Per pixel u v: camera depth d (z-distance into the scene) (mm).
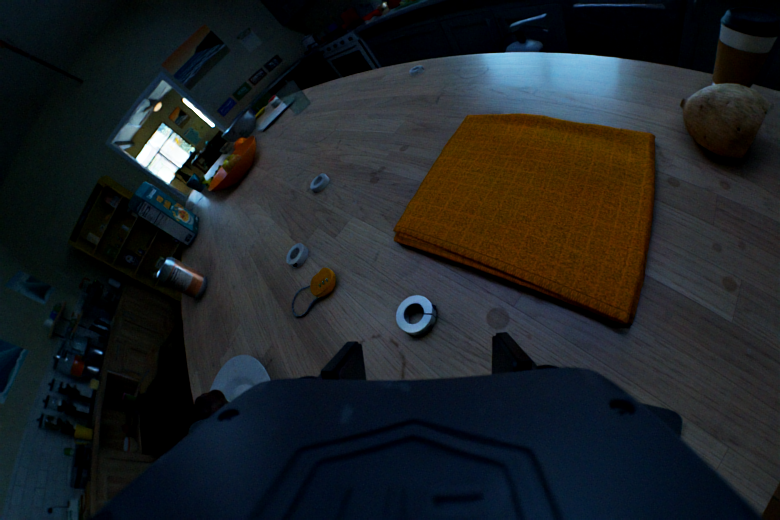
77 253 2192
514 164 253
